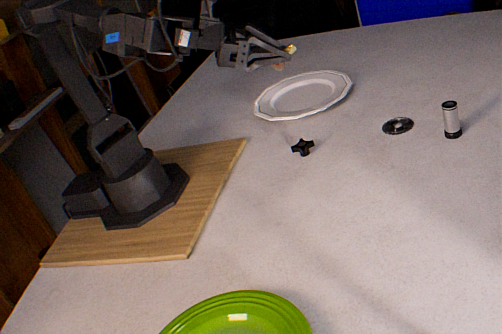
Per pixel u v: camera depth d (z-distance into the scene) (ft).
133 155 2.624
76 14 1.908
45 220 5.251
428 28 5.059
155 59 9.233
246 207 2.706
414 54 4.474
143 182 2.577
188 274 2.246
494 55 4.317
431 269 2.246
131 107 8.267
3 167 4.575
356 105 3.696
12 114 4.395
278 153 3.189
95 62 6.716
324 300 2.105
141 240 2.409
